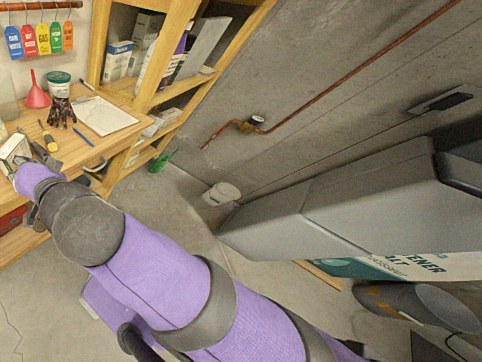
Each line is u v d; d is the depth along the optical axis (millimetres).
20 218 916
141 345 405
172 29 476
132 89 786
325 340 86
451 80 617
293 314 96
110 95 812
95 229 115
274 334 81
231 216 1337
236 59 970
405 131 739
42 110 631
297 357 77
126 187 1520
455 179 482
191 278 97
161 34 500
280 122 958
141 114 659
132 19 738
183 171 1687
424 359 937
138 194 1483
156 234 121
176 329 93
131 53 796
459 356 953
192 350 90
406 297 926
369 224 658
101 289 575
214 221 1370
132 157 1351
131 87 798
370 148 829
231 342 84
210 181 1551
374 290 1037
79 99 673
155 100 736
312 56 790
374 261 940
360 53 706
